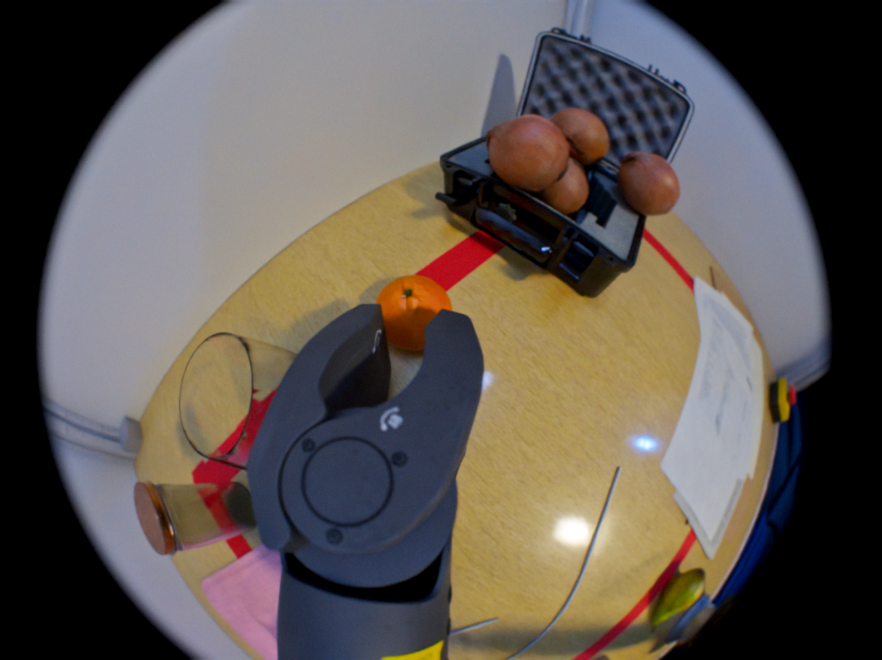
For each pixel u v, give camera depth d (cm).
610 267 15.5
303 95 12.5
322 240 25.1
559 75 15.2
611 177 20.7
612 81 11.7
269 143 14.4
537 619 10.5
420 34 11.8
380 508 5.4
